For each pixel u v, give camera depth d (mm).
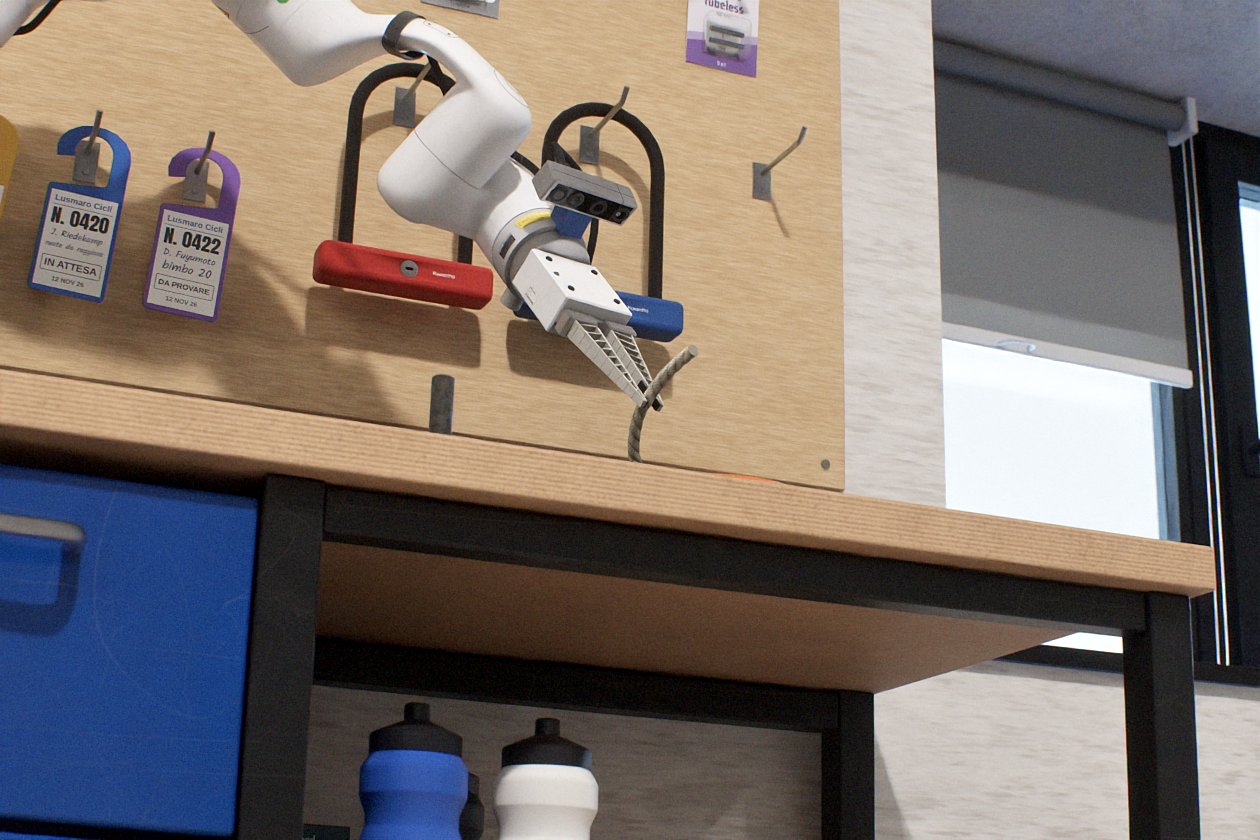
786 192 2073
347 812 1716
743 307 2012
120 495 1159
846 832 1842
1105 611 1434
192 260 1751
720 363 1982
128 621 1141
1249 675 2148
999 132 2801
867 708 1888
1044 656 2042
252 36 1612
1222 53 2792
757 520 1306
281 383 1787
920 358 2099
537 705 1779
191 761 1134
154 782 1121
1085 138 2867
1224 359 2855
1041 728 2035
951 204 2723
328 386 1805
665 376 1458
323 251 1774
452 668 1731
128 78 1805
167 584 1156
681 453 1936
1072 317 2756
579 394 1908
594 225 1633
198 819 1126
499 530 1256
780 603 1523
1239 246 2930
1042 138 2832
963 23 2742
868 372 2067
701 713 1817
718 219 2028
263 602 1175
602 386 1921
